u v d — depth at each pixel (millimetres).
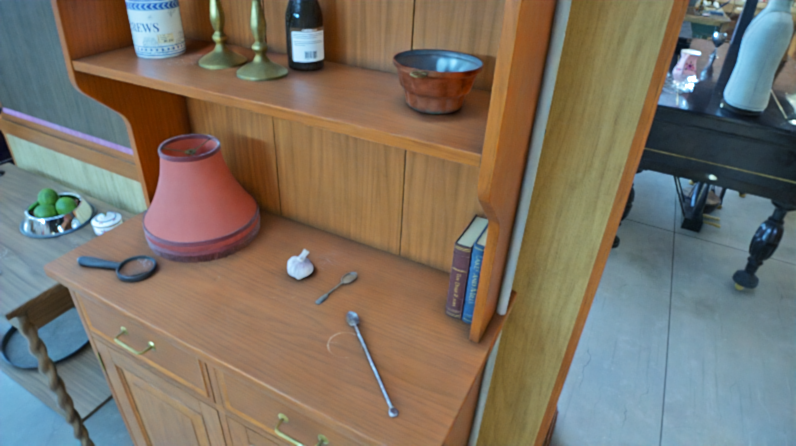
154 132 1223
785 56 3142
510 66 586
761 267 2767
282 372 875
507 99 612
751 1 4195
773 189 2181
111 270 1095
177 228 1102
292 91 850
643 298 2503
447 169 1011
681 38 3090
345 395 839
